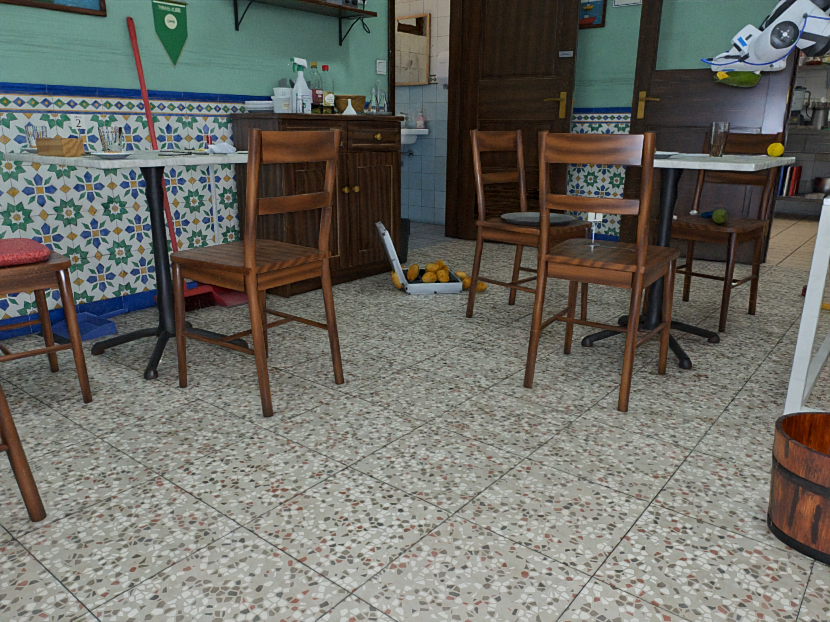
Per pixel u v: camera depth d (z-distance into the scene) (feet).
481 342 8.504
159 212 7.522
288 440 5.796
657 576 4.070
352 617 3.707
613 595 3.901
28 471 4.470
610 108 14.944
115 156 6.075
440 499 4.894
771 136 9.302
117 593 3.881
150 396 6.716
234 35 10.329
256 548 4.307
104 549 4.284
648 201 5.906
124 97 9.140
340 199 11.054
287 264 6.307
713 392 6.941
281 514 4.689
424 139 18.524
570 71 14.008
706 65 13.528
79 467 5.309
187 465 5.355
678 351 7.741
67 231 8.866
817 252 5.132
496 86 14.881
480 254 9.268
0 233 8.224
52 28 8.259
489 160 15.419
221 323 9.230
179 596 3.861
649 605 3.821
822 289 5.165
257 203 5.775
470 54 14.992
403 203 19.533
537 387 7.036
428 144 18.474
